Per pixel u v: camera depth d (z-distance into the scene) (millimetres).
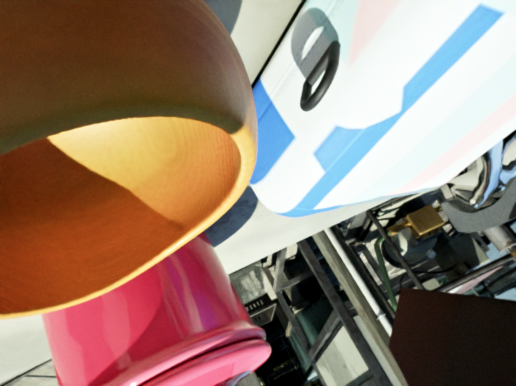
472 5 145
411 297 76
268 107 201
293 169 198
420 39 153
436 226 1923
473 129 209
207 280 242
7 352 340
